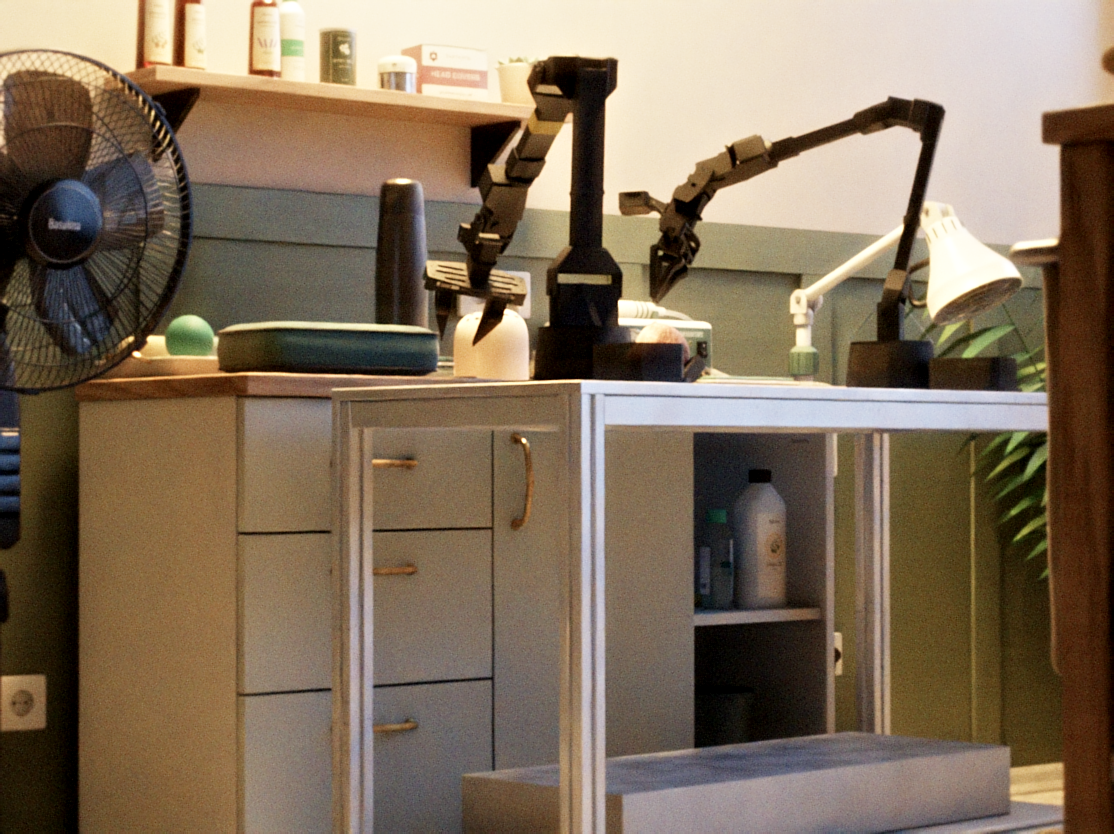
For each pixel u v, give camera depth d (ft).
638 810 11.036
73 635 13.016
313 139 13.974
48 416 12.948
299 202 13.871
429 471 12.435
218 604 11.923
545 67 11.602
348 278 14.103
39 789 12.884
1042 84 17.749
